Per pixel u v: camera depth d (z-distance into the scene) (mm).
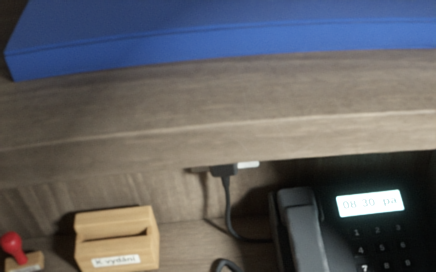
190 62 309
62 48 284
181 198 715
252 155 299
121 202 699
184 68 305
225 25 296
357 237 685
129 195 692
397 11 316
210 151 291
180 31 294
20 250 651
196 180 694
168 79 298
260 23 300
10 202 656
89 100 285
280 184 728
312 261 632
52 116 276
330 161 709
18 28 291
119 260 672
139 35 290
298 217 652
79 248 658
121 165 286
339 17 307
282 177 718
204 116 280
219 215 756
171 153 287
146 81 296
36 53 282
